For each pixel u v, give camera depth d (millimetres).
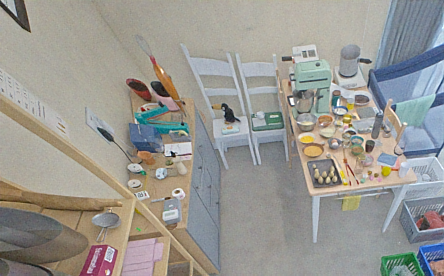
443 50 2669
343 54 2376
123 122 1932
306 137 2021
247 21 2316
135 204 1235
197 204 1851
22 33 1640
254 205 2669
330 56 2533
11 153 1276
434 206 2491
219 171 2725
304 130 2048
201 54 2413
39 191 1271
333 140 1941
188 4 2273
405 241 2448
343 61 2296
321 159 1916
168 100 2049
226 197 2725
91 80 1859
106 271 975
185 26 2328
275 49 2426
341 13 2389
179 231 1570
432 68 2751
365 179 1810
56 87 1610
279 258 2350
